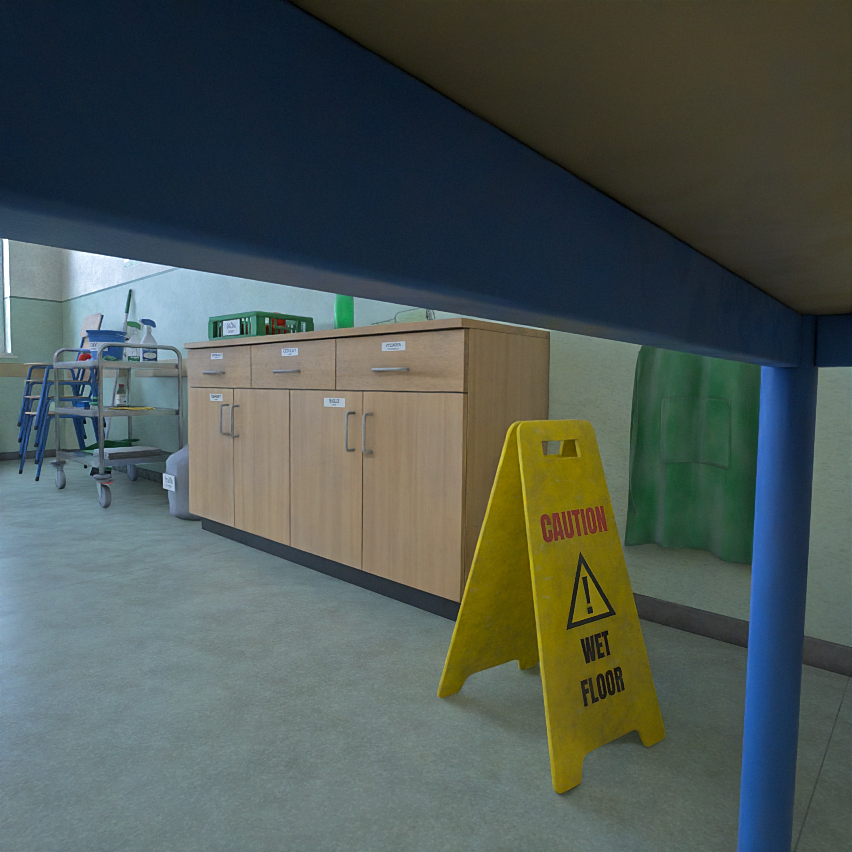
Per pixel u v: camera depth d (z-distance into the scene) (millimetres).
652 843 844
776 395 455
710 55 103
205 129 79
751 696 478
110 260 4359
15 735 1082
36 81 64
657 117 127
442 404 1583
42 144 64
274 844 834
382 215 104
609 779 983
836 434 1353
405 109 107
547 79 112
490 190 129
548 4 90
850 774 999
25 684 1266
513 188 136
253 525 2264
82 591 1841
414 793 944
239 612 1691
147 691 1247
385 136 104
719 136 136
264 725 1129
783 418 452
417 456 1654
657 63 106
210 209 80
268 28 85
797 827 876
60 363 3437
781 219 201
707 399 1470
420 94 110
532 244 143
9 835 841
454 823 880
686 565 1595
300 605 1752
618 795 944
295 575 2028
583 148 144
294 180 90
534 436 1082
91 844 827
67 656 1401
